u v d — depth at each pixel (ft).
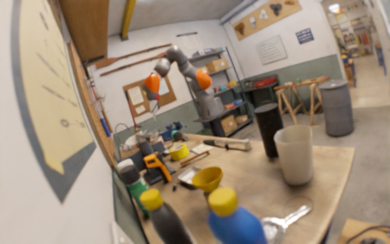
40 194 0.297
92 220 0.563
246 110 13.462
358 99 7.198
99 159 1.564
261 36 10.622
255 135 10.087
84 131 1.402
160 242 1.176
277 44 9.808
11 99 0.296
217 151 2.844
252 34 11.182
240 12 10.997
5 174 0.180
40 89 0.578
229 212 0.522
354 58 21.074
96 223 0.583
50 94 0.723
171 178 2.452
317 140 6.176
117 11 6.536
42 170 0.374
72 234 0.337
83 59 3.679
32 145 0.369
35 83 0.525
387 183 1.977
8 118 0.261
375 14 3.006
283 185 1.348
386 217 1.306
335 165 1.168
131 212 1.643
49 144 0.516
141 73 9.677
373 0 2.450
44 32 0.751
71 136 0.903
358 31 18.698
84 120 1.630
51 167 0.451
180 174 2.488
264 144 1.925
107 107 8.624
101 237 0.528
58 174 0.487
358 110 6.169
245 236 0.473
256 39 11.112
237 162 2.196
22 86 0.388
